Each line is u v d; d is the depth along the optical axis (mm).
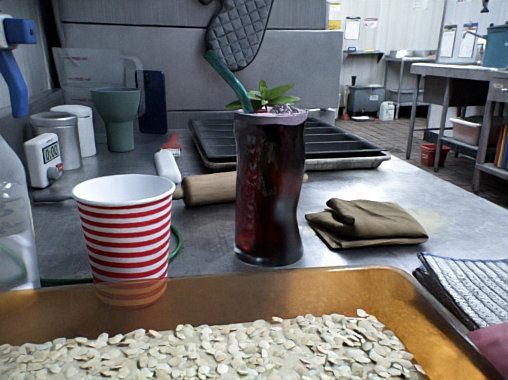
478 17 4718
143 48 1176
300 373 297
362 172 817
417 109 7977
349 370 305
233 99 1253
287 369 301
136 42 1170
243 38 1167
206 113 1251
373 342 330
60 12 1124
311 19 1227
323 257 488
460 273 411
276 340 328
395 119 7356
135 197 427
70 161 808
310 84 1278
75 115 812
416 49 7671
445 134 5285
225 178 634
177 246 500
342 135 987
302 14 1220
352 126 6749
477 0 4731
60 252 496
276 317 354
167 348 319
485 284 400
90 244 375
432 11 7533
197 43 1195
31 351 324
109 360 310
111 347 325
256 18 1159
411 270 464
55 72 1246
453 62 4621
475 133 3812
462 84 4162
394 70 7711
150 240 375
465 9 4908
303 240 530
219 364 303
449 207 645
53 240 526
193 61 1206
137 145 1011
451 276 404
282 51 1238
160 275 397
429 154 4477
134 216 359
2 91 848
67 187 714
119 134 932
